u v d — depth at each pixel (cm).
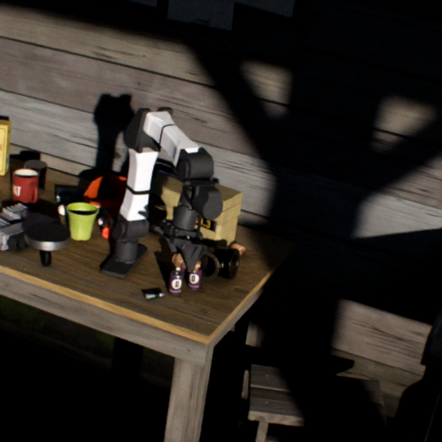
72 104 323.5
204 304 256.7
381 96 282.8
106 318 253.2
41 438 316.5
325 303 311.0
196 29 296.7
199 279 262.6
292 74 291.1
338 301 309.0
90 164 328.2
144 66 309.0
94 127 323.1
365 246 300.4
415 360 305.2
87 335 351.7
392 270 298.7
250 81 297.0
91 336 351.1
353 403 280.2
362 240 299.4
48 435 318.7
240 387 320.3
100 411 336.3
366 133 288.1
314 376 291.2
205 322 248.0
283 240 302.0
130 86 313.1
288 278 313.2
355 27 279.1
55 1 312.3
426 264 294.5
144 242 286.3
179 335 246.1
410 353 305.1
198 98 305.4
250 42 291.5
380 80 281.3
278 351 323.2
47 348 364.3
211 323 248.0
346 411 275.9
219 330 248.4
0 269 260.4
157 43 304.7
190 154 234.8
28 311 358.7
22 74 327.4
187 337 244.0
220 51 296.1
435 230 289.3
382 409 279.2
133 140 252.3
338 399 281.2
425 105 278.5
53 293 257.4
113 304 249.6
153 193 288.1
